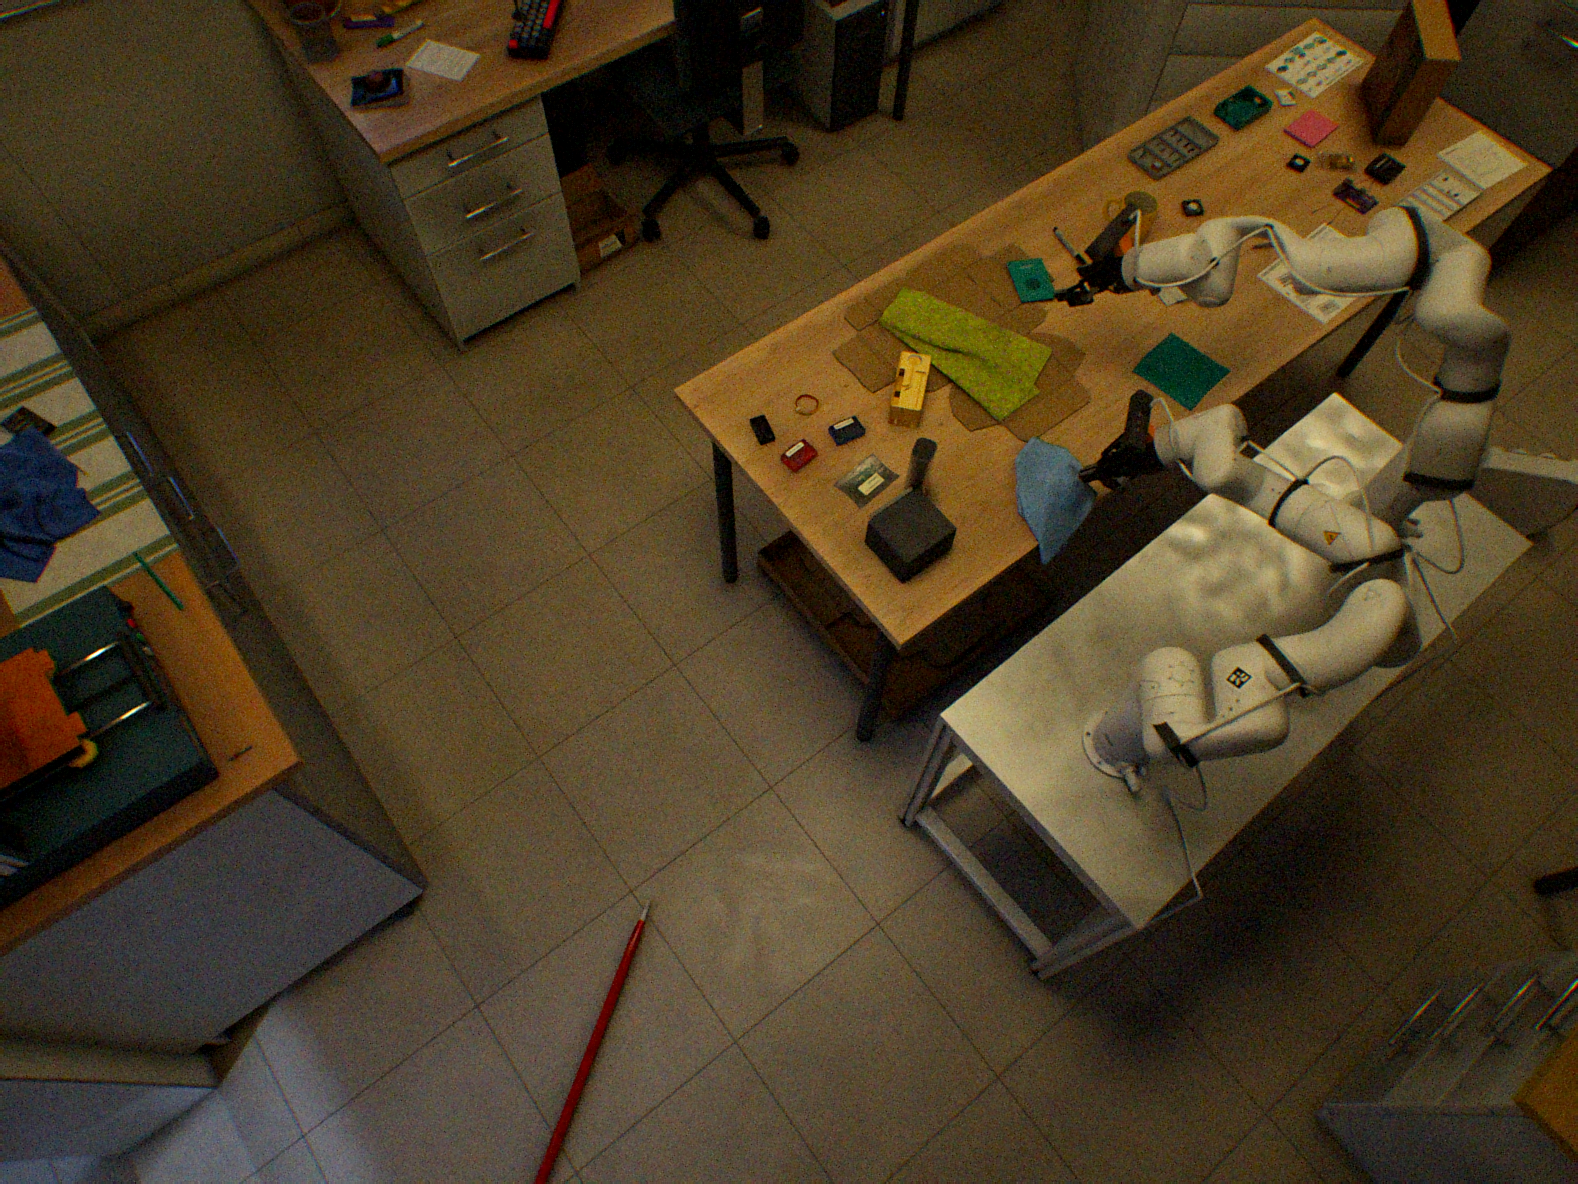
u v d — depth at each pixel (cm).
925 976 225.1
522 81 245.4
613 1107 211.6
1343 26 277.8
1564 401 303.5
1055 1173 208.3
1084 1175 208.3
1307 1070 218.4
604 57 252.3
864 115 350.2
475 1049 215.9
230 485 278.1
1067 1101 214.4
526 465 283.6
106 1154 199.3
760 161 341.4
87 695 149.7
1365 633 136.2
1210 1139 211.9
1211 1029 221.6
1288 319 215.9
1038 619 266.0
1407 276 154.1
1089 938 184.8
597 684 254.5
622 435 289.0
